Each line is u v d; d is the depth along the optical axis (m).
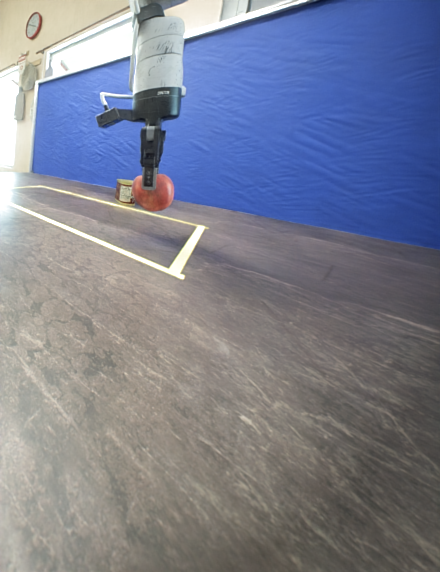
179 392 0.130
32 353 0.147
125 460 0.098
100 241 0.359
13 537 0.076
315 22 0.607
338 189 0.585
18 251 0.298
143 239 0.387
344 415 0.125
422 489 0.097
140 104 0.321
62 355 0.148
